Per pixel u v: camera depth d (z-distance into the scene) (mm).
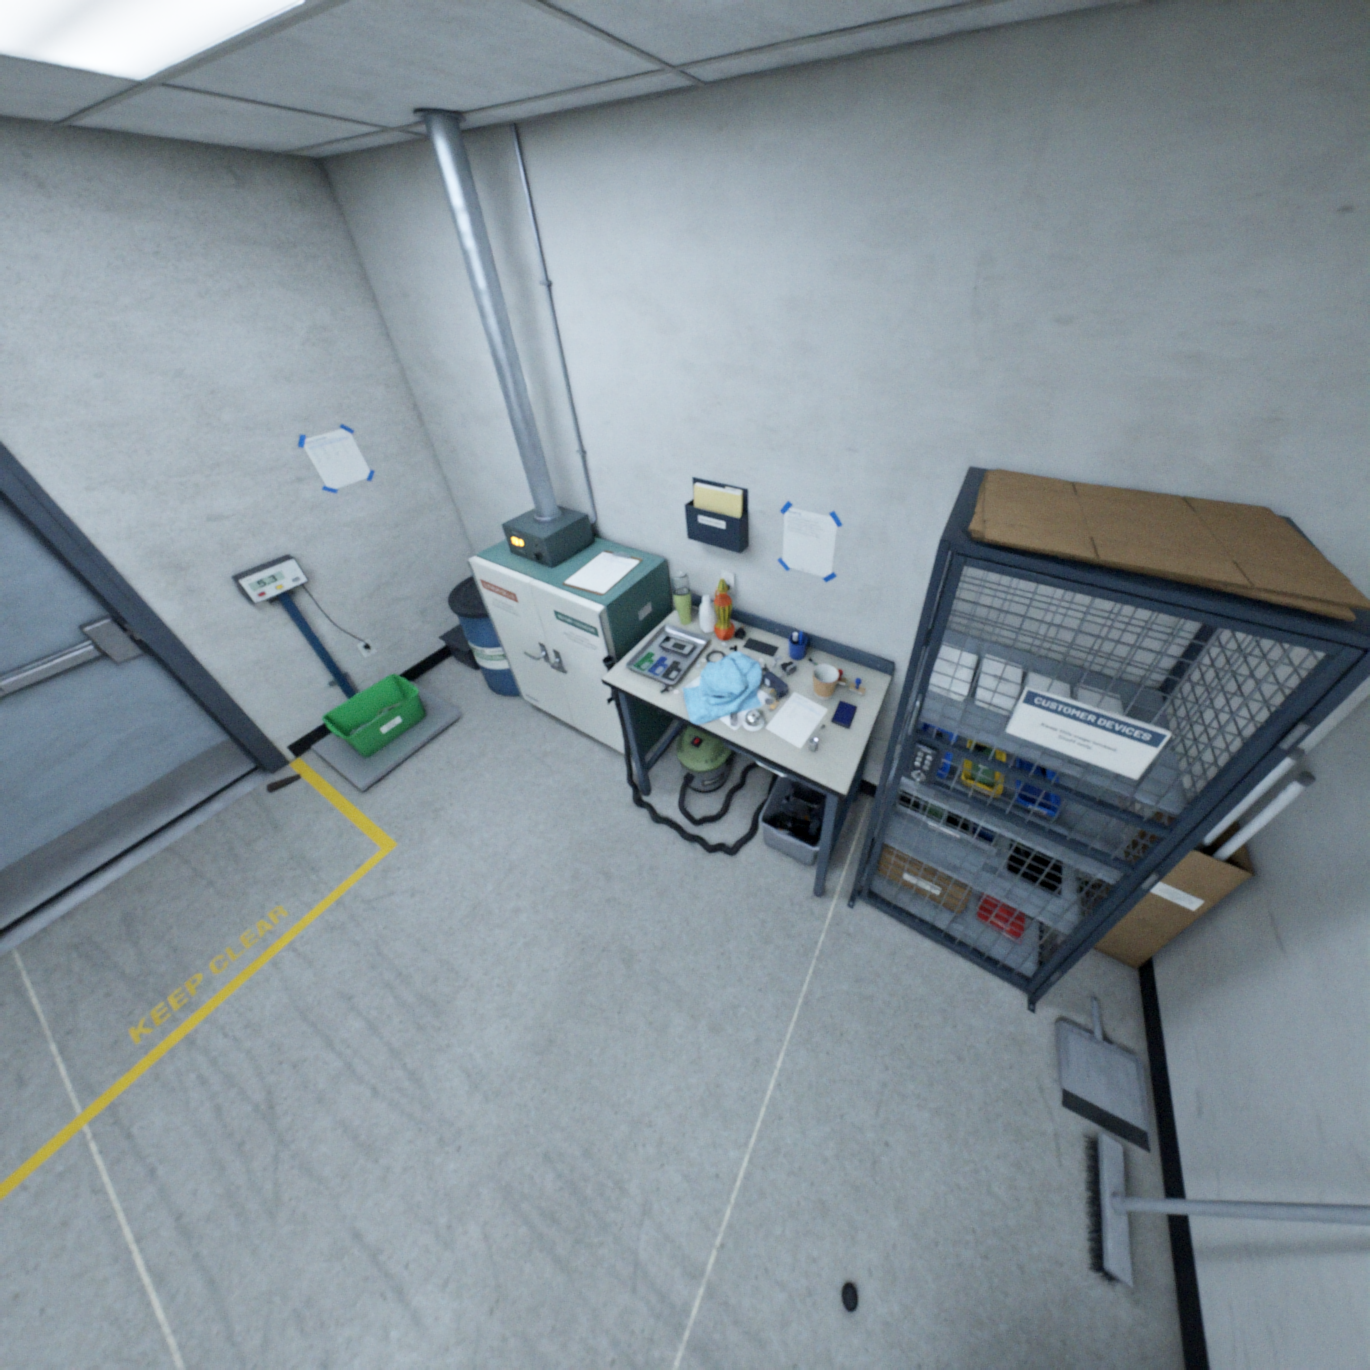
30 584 1811
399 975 1844
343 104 1413
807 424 1620
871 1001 1767
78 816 2070
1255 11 832
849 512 1707
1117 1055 1640
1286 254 946
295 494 2363
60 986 1825
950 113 1080
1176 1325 1227
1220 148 922
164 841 2276
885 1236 1342
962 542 1037
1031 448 1328
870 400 1479
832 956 1882
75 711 1987
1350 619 792
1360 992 1042
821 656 2052
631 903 2044
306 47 1039
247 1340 1221
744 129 1290
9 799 1897
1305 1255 1000
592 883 2111
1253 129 893
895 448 1514
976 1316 1240
